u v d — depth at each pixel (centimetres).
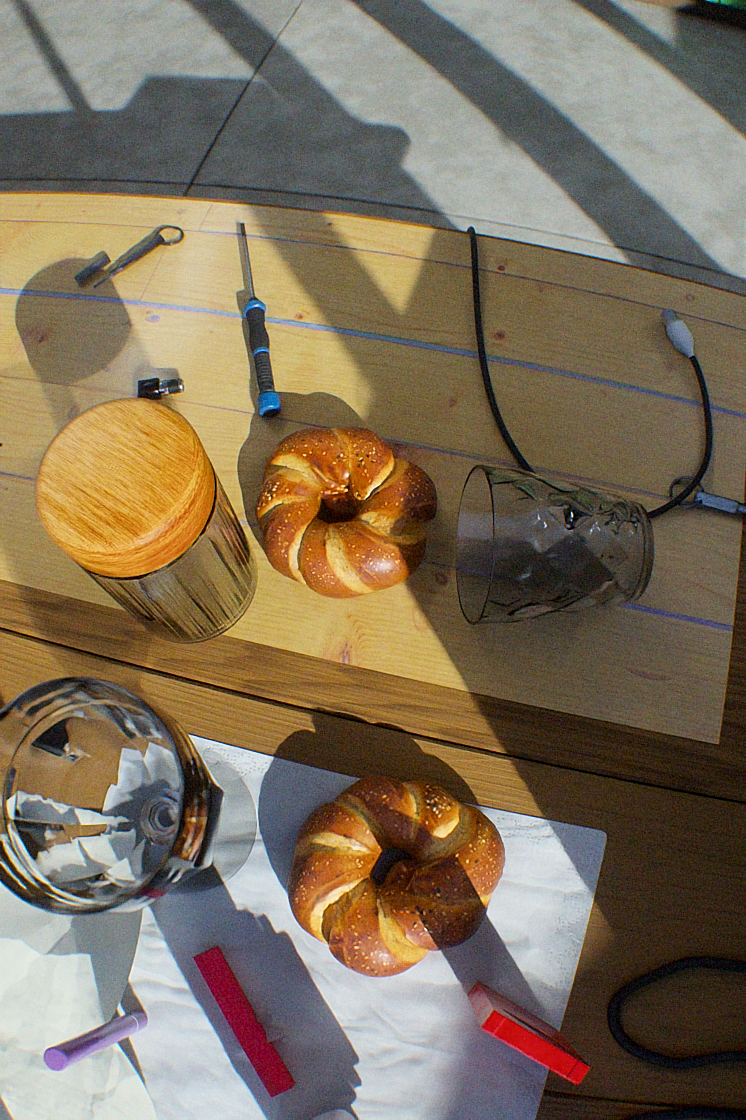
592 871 43.9
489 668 48.0
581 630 48.5
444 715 47.3
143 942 43.4
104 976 42.0
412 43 191.6
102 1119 39.8
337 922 40.4
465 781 46.0
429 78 185.5
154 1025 41.9
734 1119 38.0
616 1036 40.3
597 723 46.8
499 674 47.9
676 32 194.0
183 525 36.1
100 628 49.8
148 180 176.6
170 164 178.1
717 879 43.4
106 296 58.3
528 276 57.2
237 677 48.5
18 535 52.1
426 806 42.8
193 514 36.5
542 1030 35.9
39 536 52.0
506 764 46.2
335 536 47.7
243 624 49.5
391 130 178.5
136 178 177.1
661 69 186.9
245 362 55.6
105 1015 40.6
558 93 182.5
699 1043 40.3
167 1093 40.5
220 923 43.8
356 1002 42.0
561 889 43.7
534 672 47.8
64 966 42.8
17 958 43.2
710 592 49.0
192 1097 40.4
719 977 41.5
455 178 172.0
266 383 53.5
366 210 169.4
